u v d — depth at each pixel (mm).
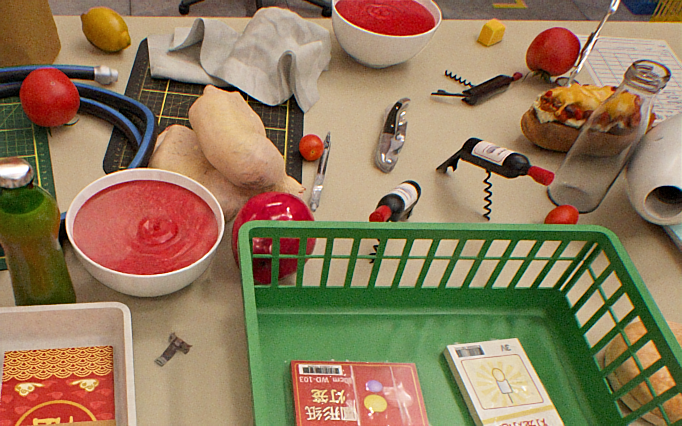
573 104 716
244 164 590
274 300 592
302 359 568
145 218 584
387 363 556
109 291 603
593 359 555
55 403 520
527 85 851
